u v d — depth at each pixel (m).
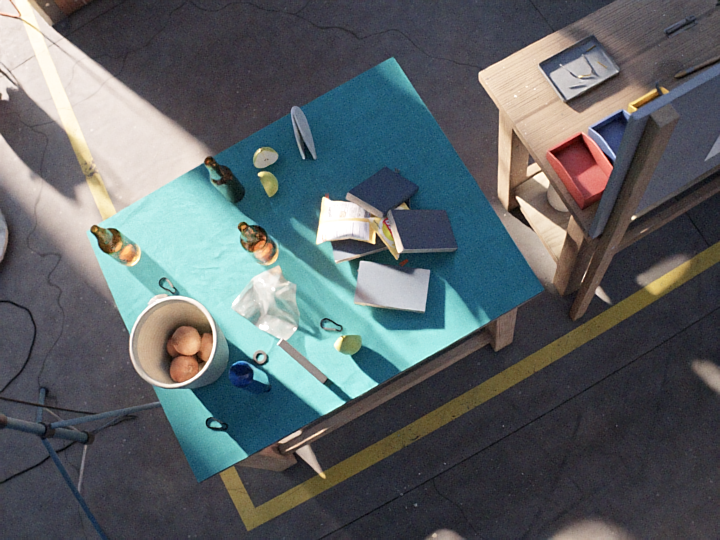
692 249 2.823
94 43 3.446
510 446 2.734
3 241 3.236
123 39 3.426
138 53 3.393
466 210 2.144
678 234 2.846
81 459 2.937
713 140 1.734
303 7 3.332
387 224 2.050
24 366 3.069
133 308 2.205
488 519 2.677
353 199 2.065
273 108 3.218
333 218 2.118
